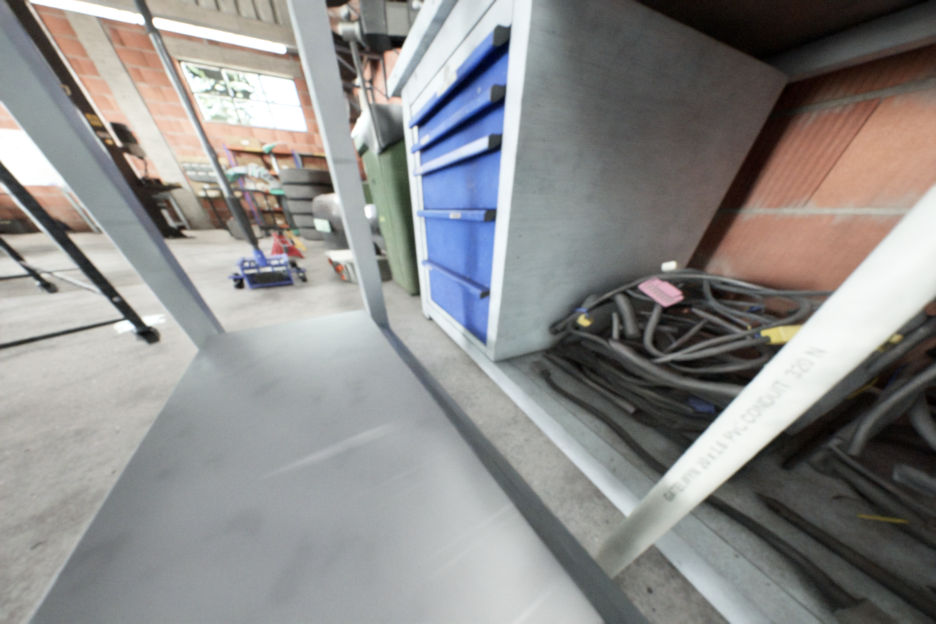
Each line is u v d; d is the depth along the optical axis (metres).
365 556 0.113
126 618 0.096
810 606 0.223
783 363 0.117
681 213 0.561
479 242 0.501
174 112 4.240
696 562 0.261
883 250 0.094
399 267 1.207
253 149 4.519
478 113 0.401
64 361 0.716
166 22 3.157
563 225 0.448
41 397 0.579
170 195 4.693
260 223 5.472
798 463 0.351
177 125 4.325
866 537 0.271
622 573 0.303
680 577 0.300
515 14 0.290
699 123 0.447
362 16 0.506
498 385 0.629
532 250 0.450
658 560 0.315
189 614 0.097
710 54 0.384
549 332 0.603
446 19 0.405
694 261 0.780
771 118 0.585
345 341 0.299
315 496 0.137
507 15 0.301
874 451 0.369
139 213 0.311
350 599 0.101
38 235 4.019
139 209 0.314
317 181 3.117
